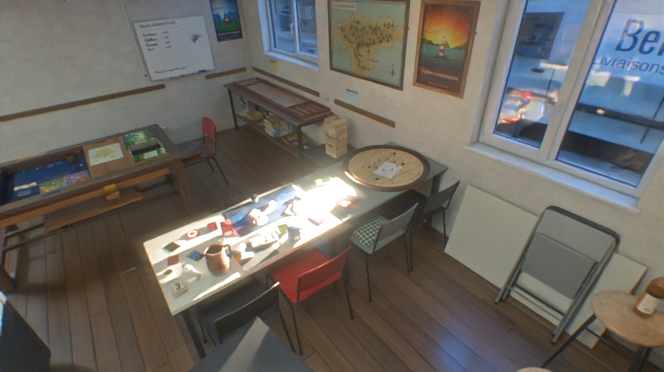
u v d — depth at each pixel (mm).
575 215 2227
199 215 3734
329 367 2252
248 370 1512
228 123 5724
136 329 2554
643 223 1967
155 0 4394
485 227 2749
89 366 2324
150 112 4915
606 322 1713
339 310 2622
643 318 1725
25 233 3592
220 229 2371
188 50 4867
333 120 3701
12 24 3702
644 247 2004
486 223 2737
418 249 3148
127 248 3326
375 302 2671
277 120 4765
